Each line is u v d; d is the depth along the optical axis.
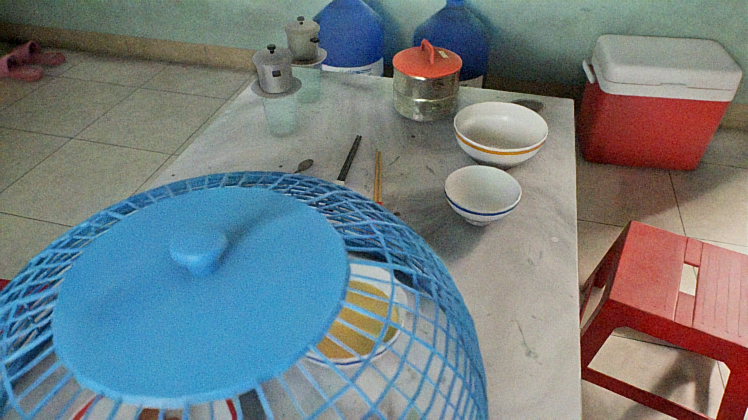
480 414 0.502
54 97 2.124
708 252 1.059
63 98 2.117
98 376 0.397
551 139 1.012
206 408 0.580
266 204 0.549
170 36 2.289
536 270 0.751
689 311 0.946
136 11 2.256
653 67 1.526
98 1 2.275
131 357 0.407
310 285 0.463
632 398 1.037
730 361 0.910
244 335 0.421
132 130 1.927
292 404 0.596
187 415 0.378
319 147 0.996
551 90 1.991
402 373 0.625
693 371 1.150
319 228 0.521
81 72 2.296
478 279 0.738
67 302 0.451
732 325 0.922
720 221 1.524
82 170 1.738
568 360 0.637
